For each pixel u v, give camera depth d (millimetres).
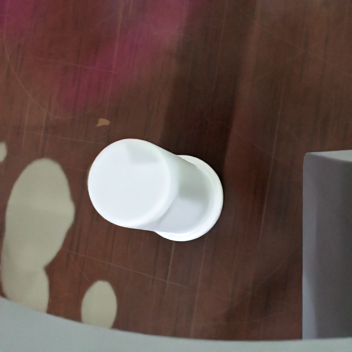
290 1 222
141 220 164
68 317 230
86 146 236
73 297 231
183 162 188
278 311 212
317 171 106
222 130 223
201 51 228
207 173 218
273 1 224
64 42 243
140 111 232
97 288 228
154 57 233
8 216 240
